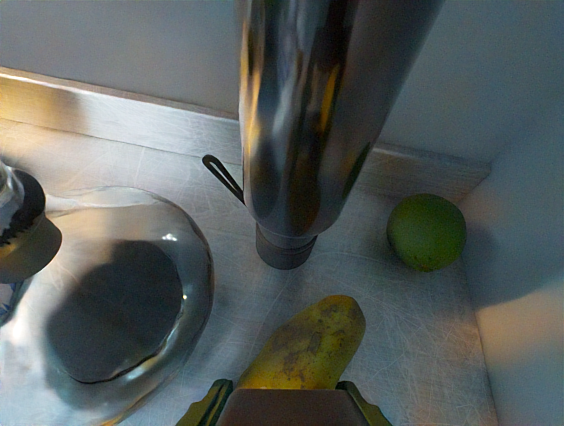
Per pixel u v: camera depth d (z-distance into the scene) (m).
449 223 0.207
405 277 0.244
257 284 0.226
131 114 0.258
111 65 0.237
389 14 0.066
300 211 0.139
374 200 0.289
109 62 0.234
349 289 0.232
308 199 0.130
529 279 0.192
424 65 0.194
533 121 0.214
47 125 0.292
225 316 0.210
